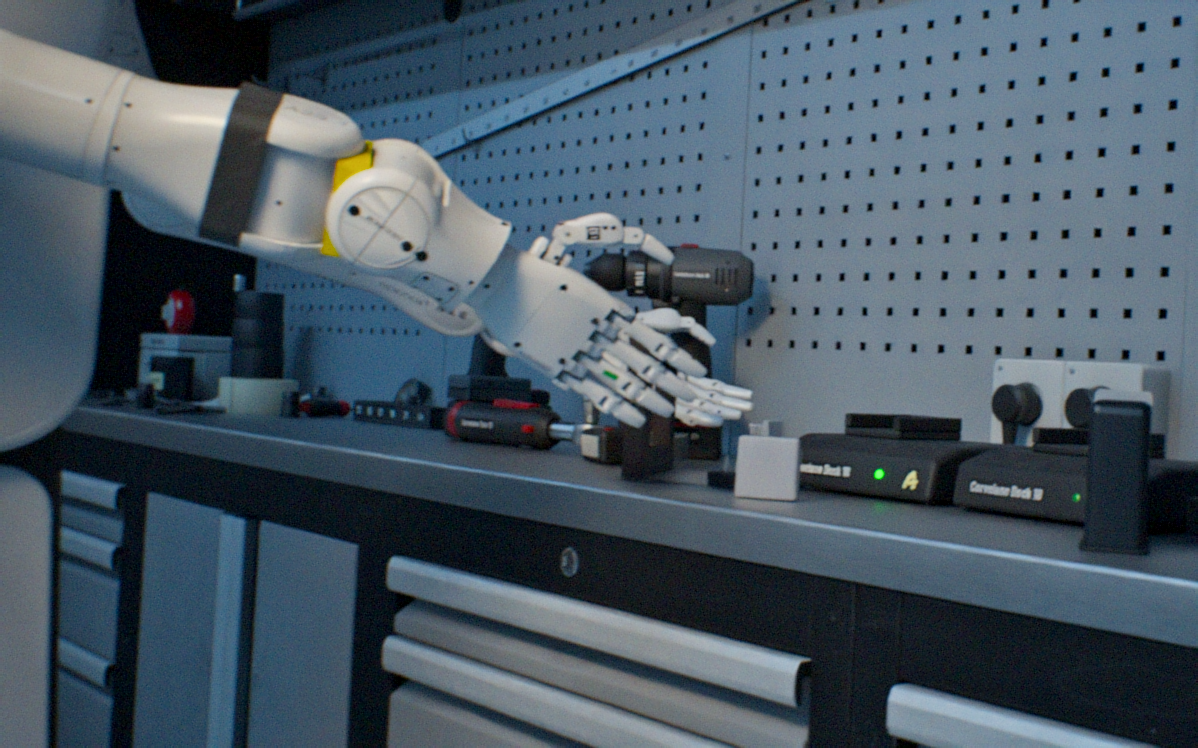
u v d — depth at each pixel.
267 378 2.529
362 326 2.482
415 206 1.024
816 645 1.046
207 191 1.000
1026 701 0.911
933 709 0.951
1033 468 1.138
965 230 1.536
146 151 0.986
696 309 1.696
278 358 2.544
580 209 2.039
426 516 1.445
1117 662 0.865
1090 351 1.450
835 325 1.667
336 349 2.546
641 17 1.960
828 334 1.675
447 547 1.413
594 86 2.014
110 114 0.975
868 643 1.009
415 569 1.436
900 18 1.618
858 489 1.258
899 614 0.991
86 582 2.127
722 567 1.123
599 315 1.119
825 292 1.682
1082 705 0.881
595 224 1.115
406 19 2.425
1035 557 0.908
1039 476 1.127
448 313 1.573
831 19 1.697
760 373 1.754
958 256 1.541
